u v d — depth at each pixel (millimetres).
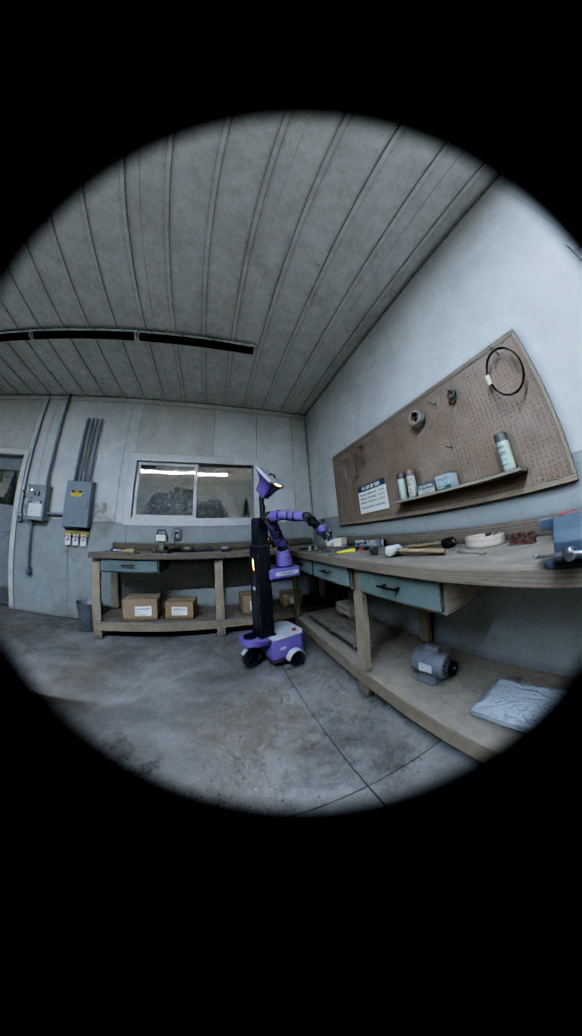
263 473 1990
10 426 2076
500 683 638
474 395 1158
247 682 1236
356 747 648
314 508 3332
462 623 1115
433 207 1010
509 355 938
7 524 1851
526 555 556
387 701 853
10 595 1550
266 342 2286
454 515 1292
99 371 2277
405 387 1735
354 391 2451
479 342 1120
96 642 1466
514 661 758
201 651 1648
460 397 1249
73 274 1154
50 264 989
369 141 668
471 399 1178
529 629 746
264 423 3554
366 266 1512
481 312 1077
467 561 696
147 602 1922
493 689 621
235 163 782
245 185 922
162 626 1825
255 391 3119
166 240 1162
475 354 1154
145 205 897
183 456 2951
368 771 503
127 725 664
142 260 1260
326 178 908
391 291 1737
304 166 835
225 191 939
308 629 1833
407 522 1666
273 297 1770
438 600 702
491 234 878
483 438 1111
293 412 3759
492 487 1051
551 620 660
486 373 1026
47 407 2379
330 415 2978
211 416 3275
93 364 2147
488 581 524
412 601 814
